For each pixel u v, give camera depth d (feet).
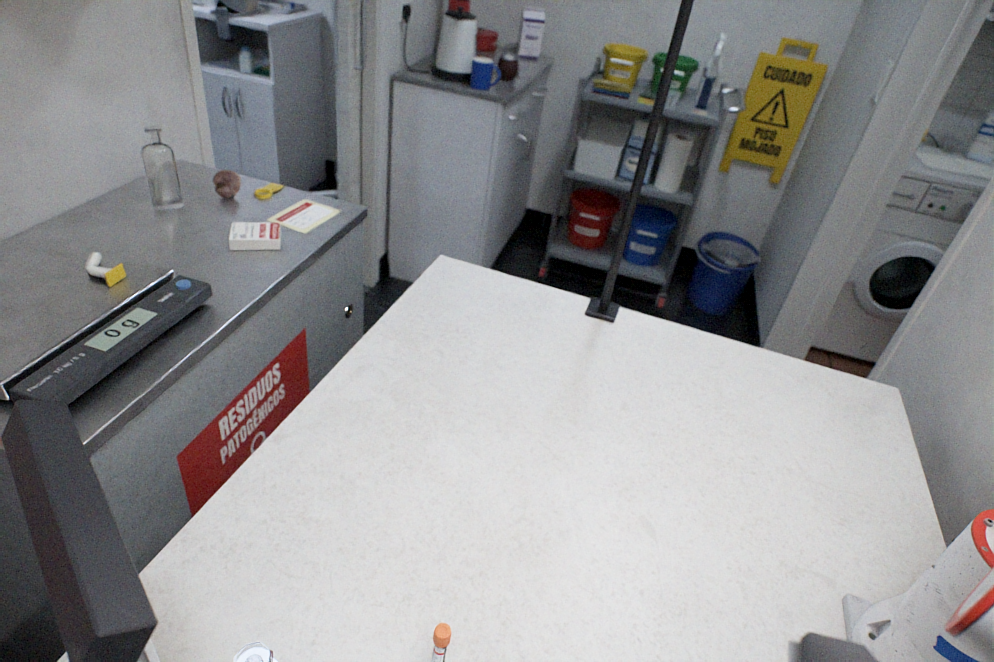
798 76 8.579
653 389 3.502
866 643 2.255
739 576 2.575
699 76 9.056
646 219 9.757
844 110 7.516
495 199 8.429
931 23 5.818
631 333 3.929
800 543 2.752
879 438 3.399
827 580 2.611
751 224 9.988
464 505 2.696
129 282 2.999
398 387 3.254
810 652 0.758
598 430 3.178
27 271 2.969
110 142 3.970
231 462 3.480
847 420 3.492
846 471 3.158
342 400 3.124
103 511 1.025
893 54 6.335
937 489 3.571
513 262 10.069
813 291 7.542
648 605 2.417
